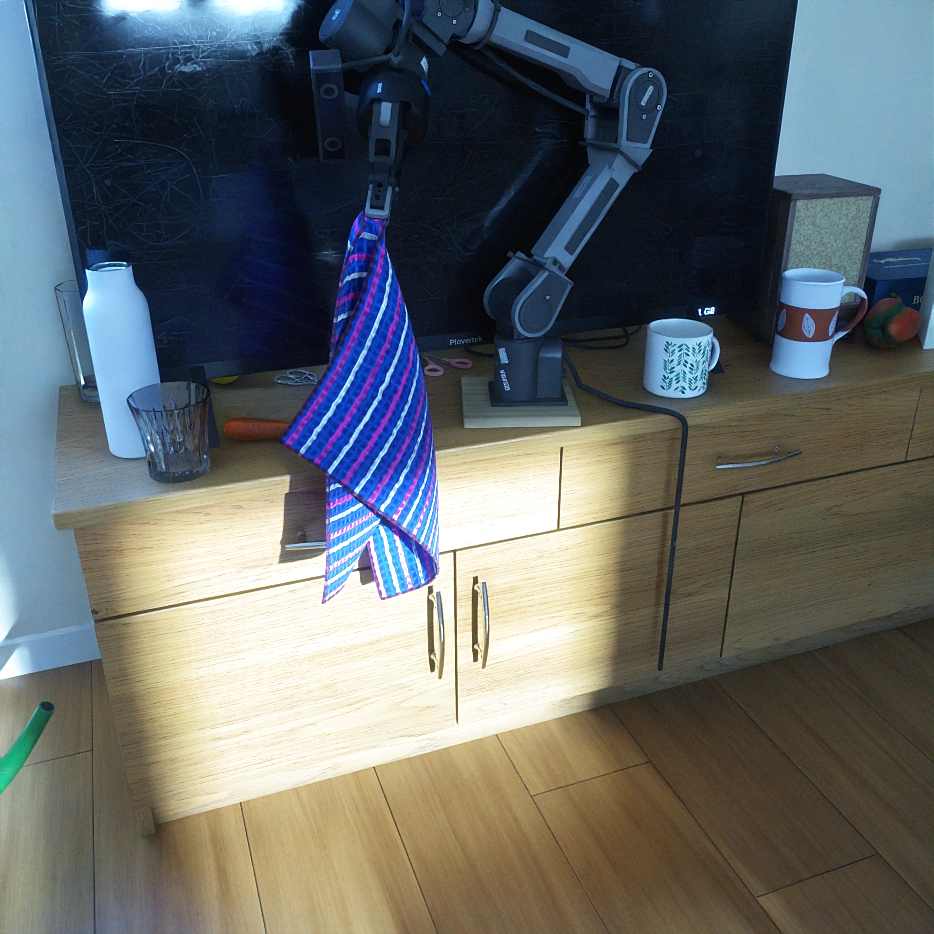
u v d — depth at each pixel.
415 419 0.965
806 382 1.318
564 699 1.446
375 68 0.970
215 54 1.032
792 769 1.356
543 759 1.377
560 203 1.250
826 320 1.295
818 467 1.375
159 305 1.122
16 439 1.404
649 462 1.259
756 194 1.352
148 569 1.066
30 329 1.348
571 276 1.301
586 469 1.227
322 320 1.201
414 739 1.370
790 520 1.401
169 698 1.147
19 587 1.502
